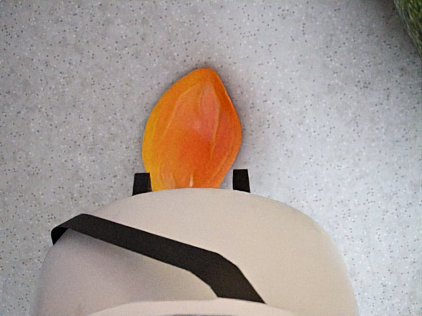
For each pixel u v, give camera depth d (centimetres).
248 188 18.0
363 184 22.0
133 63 21.8
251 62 21.5
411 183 21.9
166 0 21.3
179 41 21.6
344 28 21.1
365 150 21.8
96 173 22.6
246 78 21.6
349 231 22.3
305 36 21.2
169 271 13.2
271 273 13.5
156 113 21.6
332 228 22.3
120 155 22.4
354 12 21.0
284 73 21.5
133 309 10.8
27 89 22.2
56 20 21.7
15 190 22.9
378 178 21.9
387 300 22.7
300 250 14.5
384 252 22.4
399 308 22.7
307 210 22.3
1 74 22.2
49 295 14.1
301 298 13.2
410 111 21.4
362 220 22.2
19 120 22.4
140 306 10.8
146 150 21.8
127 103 22.1
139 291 12.9
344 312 13.7
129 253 13.9
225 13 21.3
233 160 21.8
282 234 14.6
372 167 21.9
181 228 14.3
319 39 21.2
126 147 22.3
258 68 21.5
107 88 22.0
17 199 23.0
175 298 12.6
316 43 21.3
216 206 15.0
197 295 12.7
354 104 21.5
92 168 22.6
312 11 21.1
